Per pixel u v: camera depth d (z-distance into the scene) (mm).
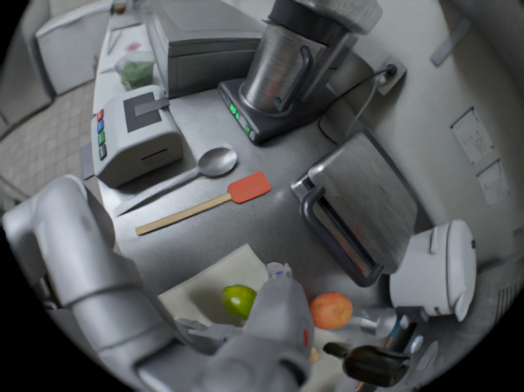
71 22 447
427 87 329
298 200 360
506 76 118
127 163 197
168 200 254
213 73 443
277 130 399
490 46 130
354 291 264
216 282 206
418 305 169
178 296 165
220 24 411
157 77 398
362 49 430
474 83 213
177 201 261
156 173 270
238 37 393
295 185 337
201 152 335
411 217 300
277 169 386
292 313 78
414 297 188
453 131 302
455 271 138
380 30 362
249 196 316
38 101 462
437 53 267
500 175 183
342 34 315
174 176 283
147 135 201
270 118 399
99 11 628
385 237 240
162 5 407
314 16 215
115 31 443
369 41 402
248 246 265
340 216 274
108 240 77
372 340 176
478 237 239
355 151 341
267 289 109
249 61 493
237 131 403
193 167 310
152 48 479
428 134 368
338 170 288
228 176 330
